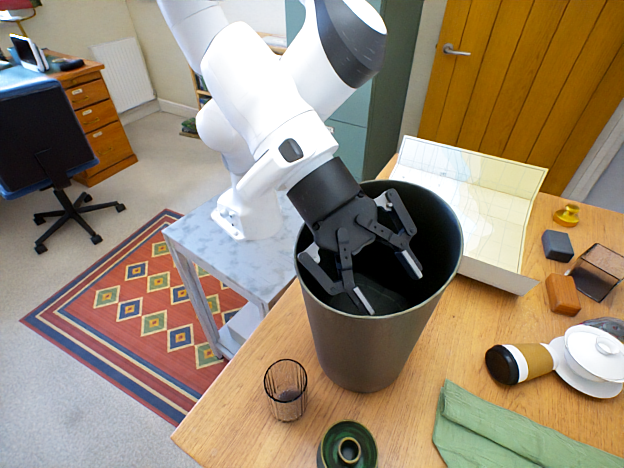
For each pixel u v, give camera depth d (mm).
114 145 2466
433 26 1789
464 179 982
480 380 584
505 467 489
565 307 665
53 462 1173
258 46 347
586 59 1448
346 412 547
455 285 741
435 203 495
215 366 1423
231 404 557
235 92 340
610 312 686
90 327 1564
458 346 632
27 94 1434
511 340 641
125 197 2335
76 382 1377
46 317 1606
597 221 897
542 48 1495
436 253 503
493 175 943
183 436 522
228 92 343
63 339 1519
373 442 472
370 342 392
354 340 392
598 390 561
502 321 672
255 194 324
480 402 550
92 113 2257
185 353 1467
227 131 652
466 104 1782
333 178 346
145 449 1198
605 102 1501
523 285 639
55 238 2027
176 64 2970
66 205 1987
